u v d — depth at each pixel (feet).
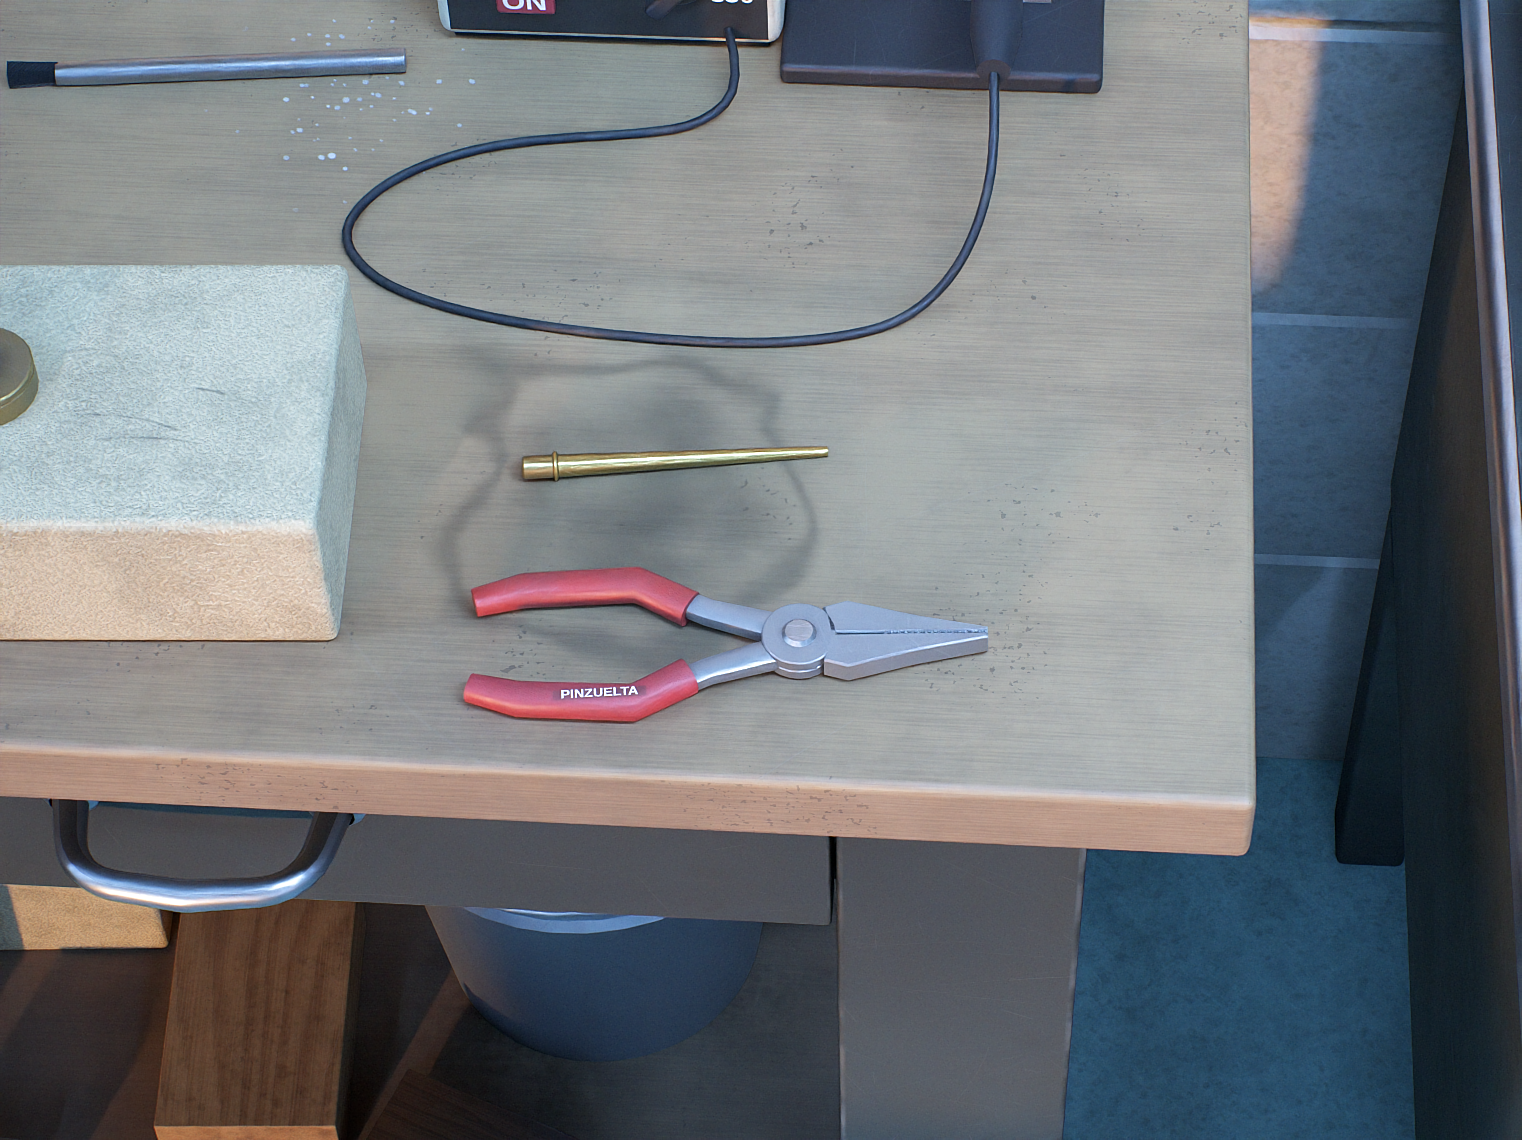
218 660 3.974
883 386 4.186
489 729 3.910
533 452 4.139
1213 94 4.453
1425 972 5.557
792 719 3.908
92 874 4.187
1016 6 4.285
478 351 4.233
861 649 3.920
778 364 4.210
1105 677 3.931
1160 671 3.934
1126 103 4.448
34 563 3.876
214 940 6.034
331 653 3.976
